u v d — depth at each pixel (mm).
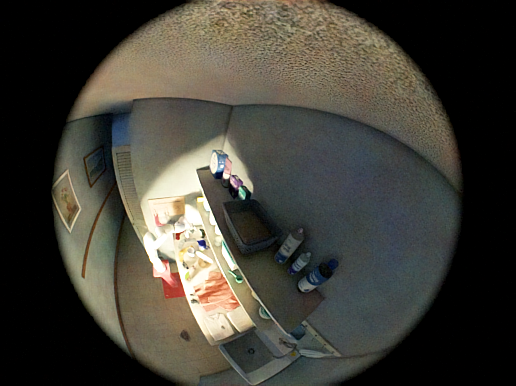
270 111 621
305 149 488
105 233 944
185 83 340
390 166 226
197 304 750
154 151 828
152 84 265
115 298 507
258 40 89
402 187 198
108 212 1164
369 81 84
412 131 95
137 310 663
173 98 664
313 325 439
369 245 292
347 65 81
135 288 943
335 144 377
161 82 271
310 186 492
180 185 1173
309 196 500
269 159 678
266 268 532
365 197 311
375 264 261
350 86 134
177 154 984
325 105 312
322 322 395
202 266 1131
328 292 408
